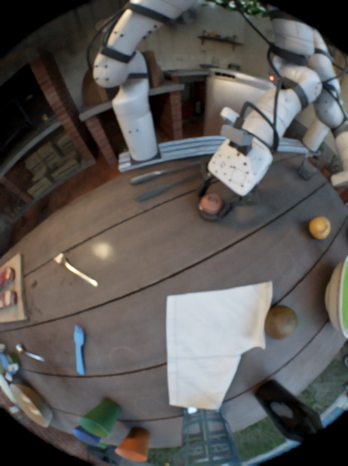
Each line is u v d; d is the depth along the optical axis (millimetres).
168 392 182
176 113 1279
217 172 254
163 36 674
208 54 1072
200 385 184
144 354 226
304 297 236
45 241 351
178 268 297
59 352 214
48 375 169
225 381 174
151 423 130
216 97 920
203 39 775
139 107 249
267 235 308
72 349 223
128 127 292
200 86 1560
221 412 118
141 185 394
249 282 271
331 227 294
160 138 1595
